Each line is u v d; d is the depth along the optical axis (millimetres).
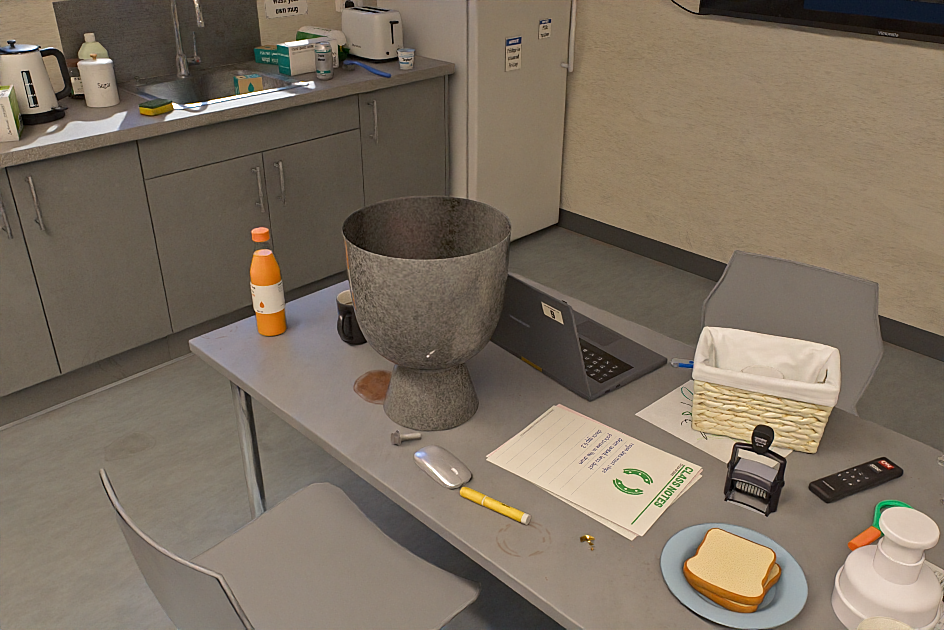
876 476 1365
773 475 1295
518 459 1426
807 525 1287
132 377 3004
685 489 1360
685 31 3417
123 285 2790
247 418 1863
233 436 2701
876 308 1876
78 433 2715
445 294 1317
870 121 3015
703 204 3628
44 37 2896
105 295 2758
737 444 1304
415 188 3583
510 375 1666
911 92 2886
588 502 1329
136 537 1186
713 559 1177
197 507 2402
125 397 2899
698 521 1295
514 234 3996
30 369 2665
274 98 2916
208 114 2753
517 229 3999
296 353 1740
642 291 3629
